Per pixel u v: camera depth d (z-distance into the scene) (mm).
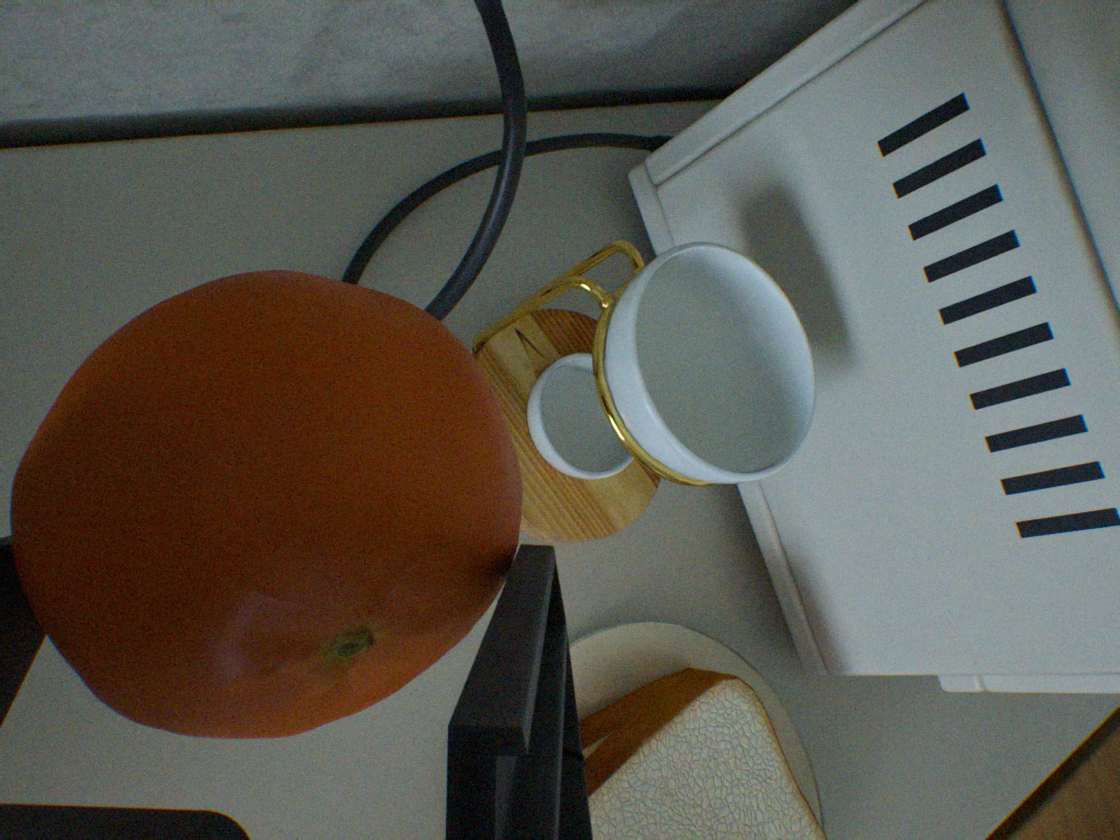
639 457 316
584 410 399
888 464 368
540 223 424
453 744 57
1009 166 303
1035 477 322
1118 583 309
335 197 370
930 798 481
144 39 294
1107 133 280
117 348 105
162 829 54
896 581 379
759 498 427
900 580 377
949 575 359
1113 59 282
